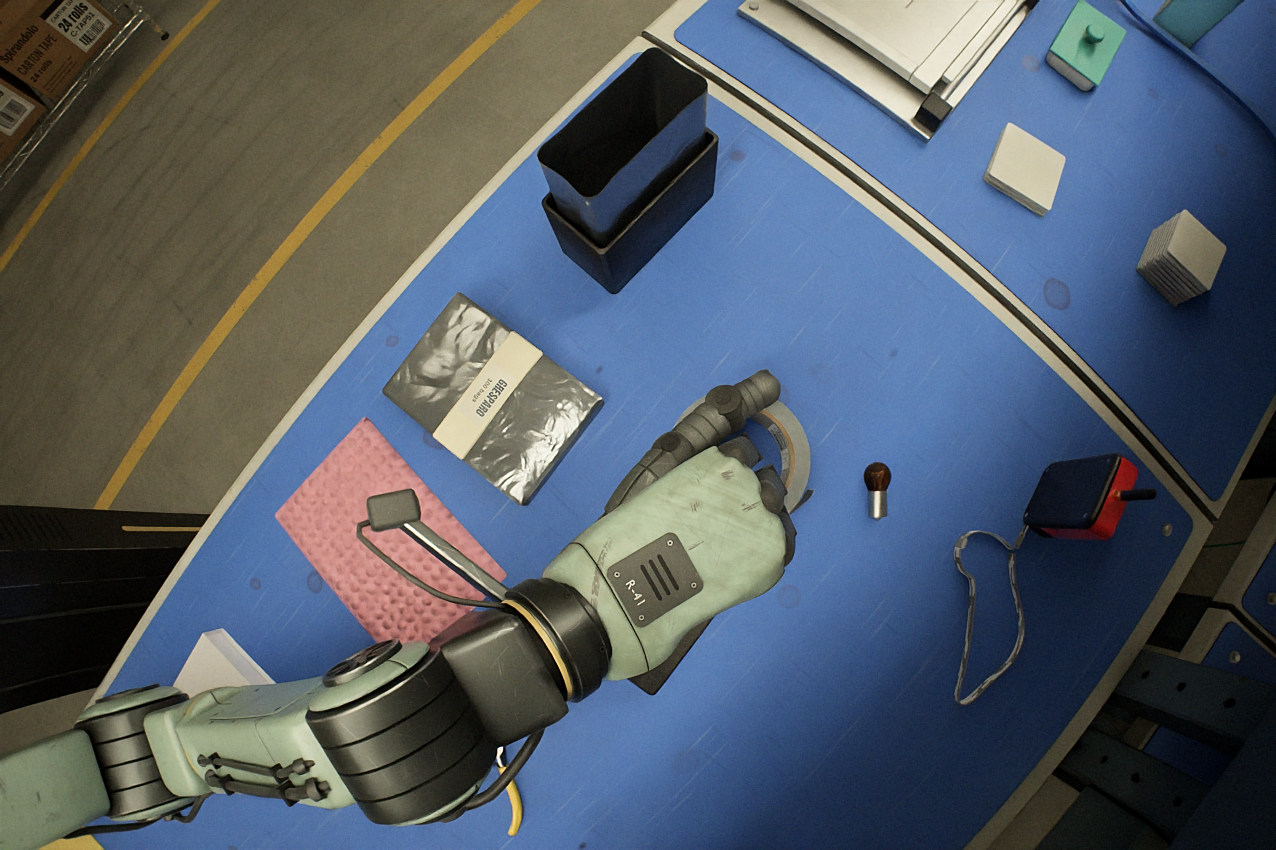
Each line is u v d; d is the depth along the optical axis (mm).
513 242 587
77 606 571
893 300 552
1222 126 547
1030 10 573
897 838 487
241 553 569
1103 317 534
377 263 1587
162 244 1664
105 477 1581
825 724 509
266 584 563
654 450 369
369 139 1642
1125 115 558
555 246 583
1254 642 509
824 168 576
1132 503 508
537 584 315
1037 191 539
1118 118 558
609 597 316
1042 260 546
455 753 256
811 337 554
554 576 327
